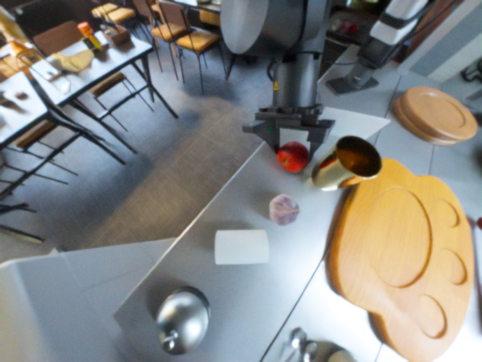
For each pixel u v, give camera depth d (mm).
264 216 254
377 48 277
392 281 195
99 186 1253
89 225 1115
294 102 153
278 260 226
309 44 119
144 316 196
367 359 171
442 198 240
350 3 678
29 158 1395
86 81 720
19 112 641
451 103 320
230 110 1581
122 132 1499
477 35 310
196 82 1799
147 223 1125
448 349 157
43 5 1677
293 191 271
